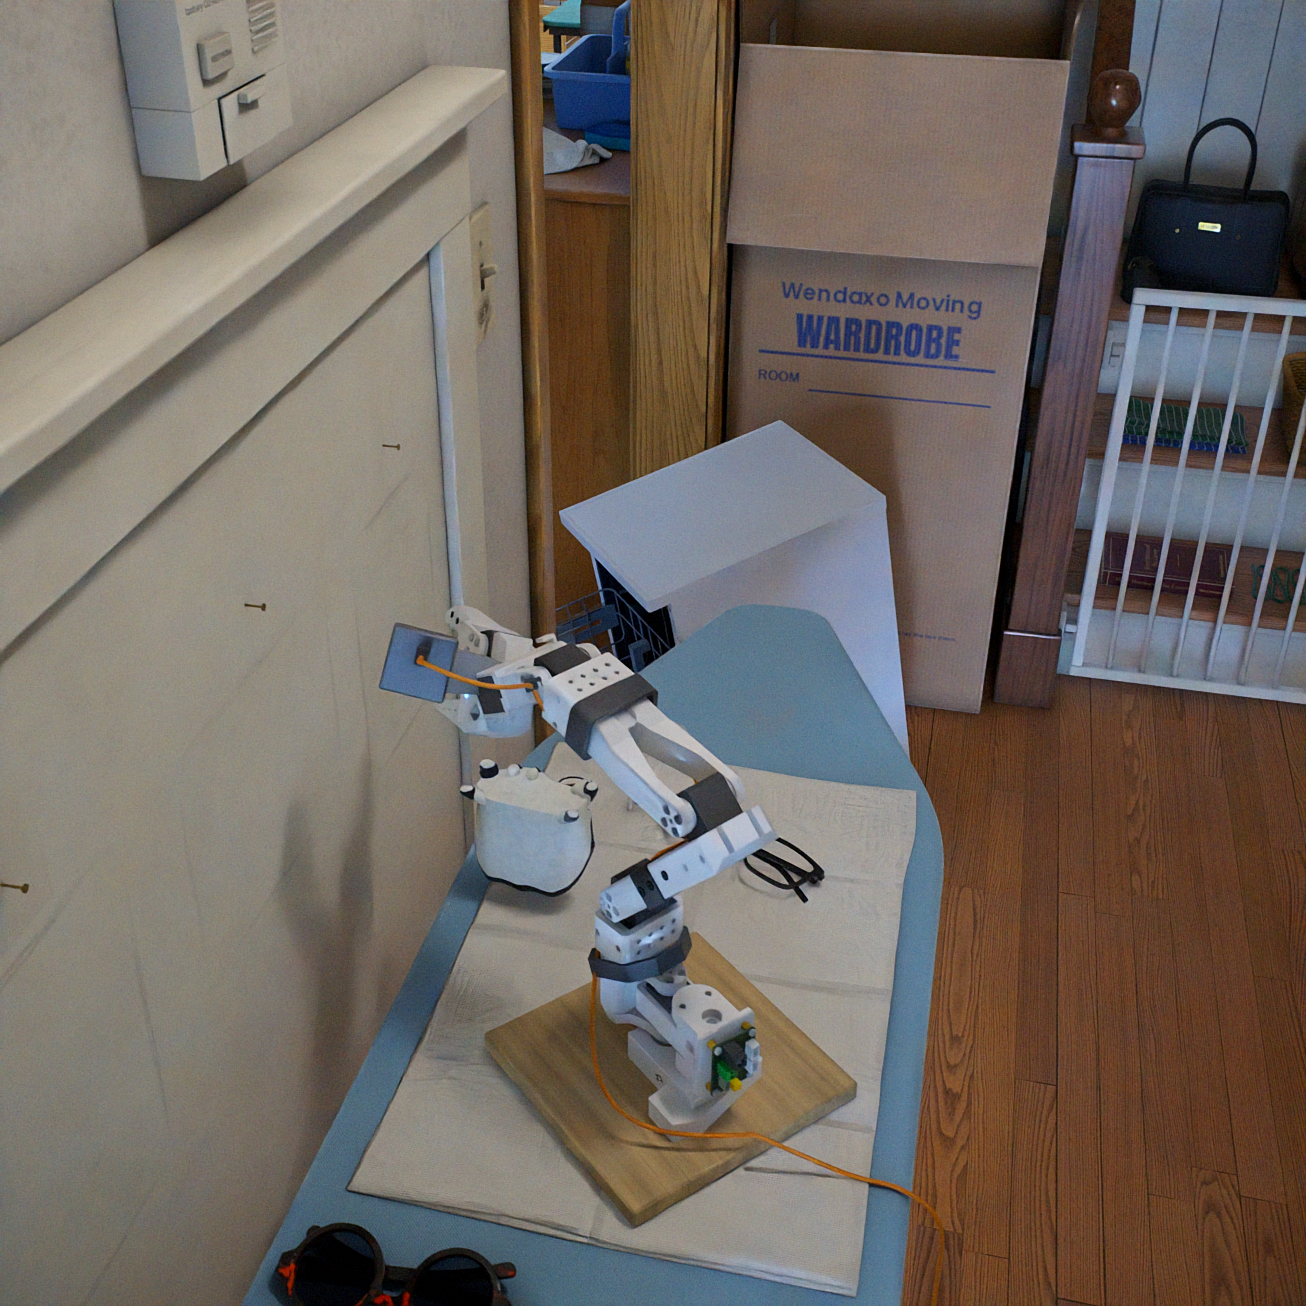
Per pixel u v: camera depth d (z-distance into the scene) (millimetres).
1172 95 3443
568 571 3101
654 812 960
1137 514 2865
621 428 2922
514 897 1261
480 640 1087
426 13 1247
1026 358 2668
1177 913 2566
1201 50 3388
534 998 1168
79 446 775
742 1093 1072
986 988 2418
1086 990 2418
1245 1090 2258
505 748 1730
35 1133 844
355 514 1171
